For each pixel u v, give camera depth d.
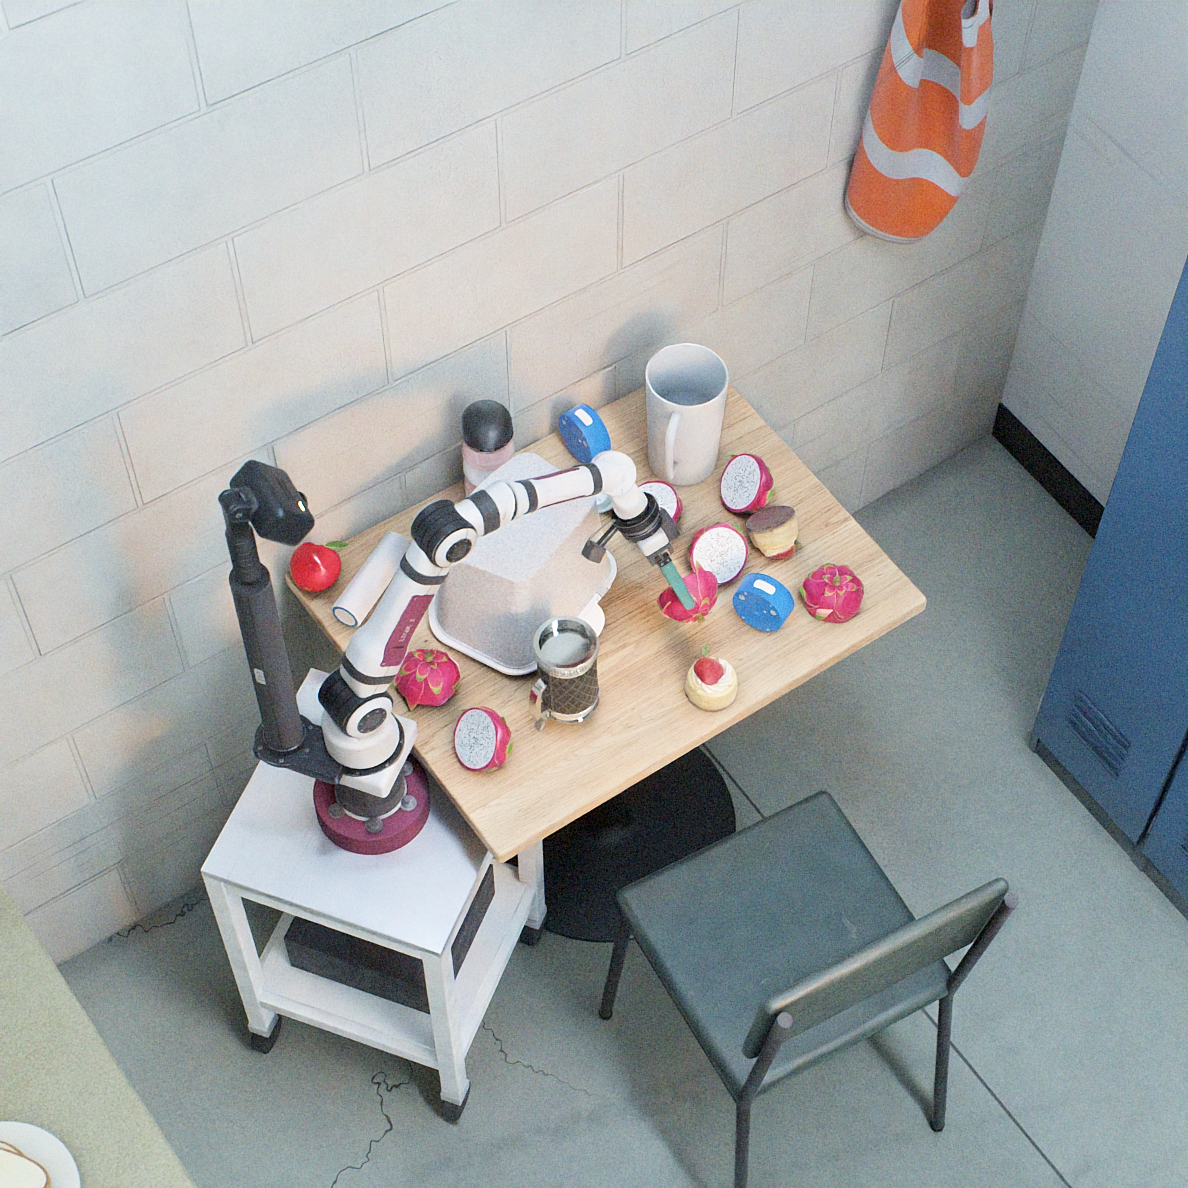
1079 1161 3.714
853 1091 3.748
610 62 2.949
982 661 4.230
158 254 2.686
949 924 3.000
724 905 3.372
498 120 2.894
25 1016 2.741
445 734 3.187
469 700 3.220
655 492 3.366
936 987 3.331
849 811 4.034
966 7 3.108
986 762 4.112
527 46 2.826
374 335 3.056
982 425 4.471
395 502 3.379
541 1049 3.743
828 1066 3.768
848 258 3.685
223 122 2.597
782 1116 3.714
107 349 2.750
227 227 2.726
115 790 3.474
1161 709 3.642
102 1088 2.700
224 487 3.093
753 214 3.418
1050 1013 3.853
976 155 3.359
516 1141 3.654
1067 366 4.187
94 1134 2.669
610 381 3.507
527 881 3.651
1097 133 3.763
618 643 3.293
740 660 3.294
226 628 3.343
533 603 3.142
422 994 3.459
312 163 2.738
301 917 3.193
